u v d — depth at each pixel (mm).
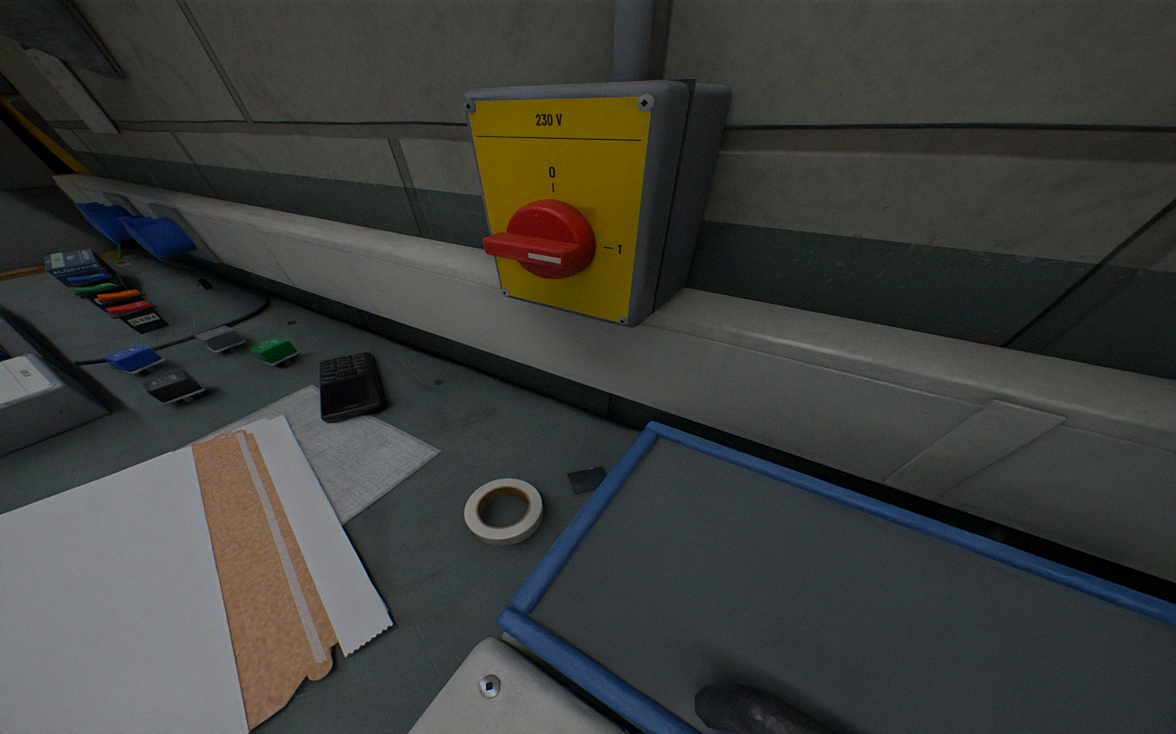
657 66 173
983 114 135
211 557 268
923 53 133
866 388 178
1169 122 118
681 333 212
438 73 229
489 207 185
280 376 460
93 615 238
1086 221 140
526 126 147
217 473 332
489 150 163
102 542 279
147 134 488
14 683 210
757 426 230
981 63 128
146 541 279
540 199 167
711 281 232
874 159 157
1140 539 162
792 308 213
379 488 320
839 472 285
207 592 249
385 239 337
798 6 140
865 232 176
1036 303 163
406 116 263
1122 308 151
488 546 278
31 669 216
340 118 296
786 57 150
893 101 144
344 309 554
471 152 256
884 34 134
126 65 400
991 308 172
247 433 376
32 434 366
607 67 183
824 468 290
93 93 486
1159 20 108
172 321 586
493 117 152
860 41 138
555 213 155
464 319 316
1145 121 120
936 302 181
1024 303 165
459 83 227
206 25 300
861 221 174
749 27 150
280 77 298
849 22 136
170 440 373
